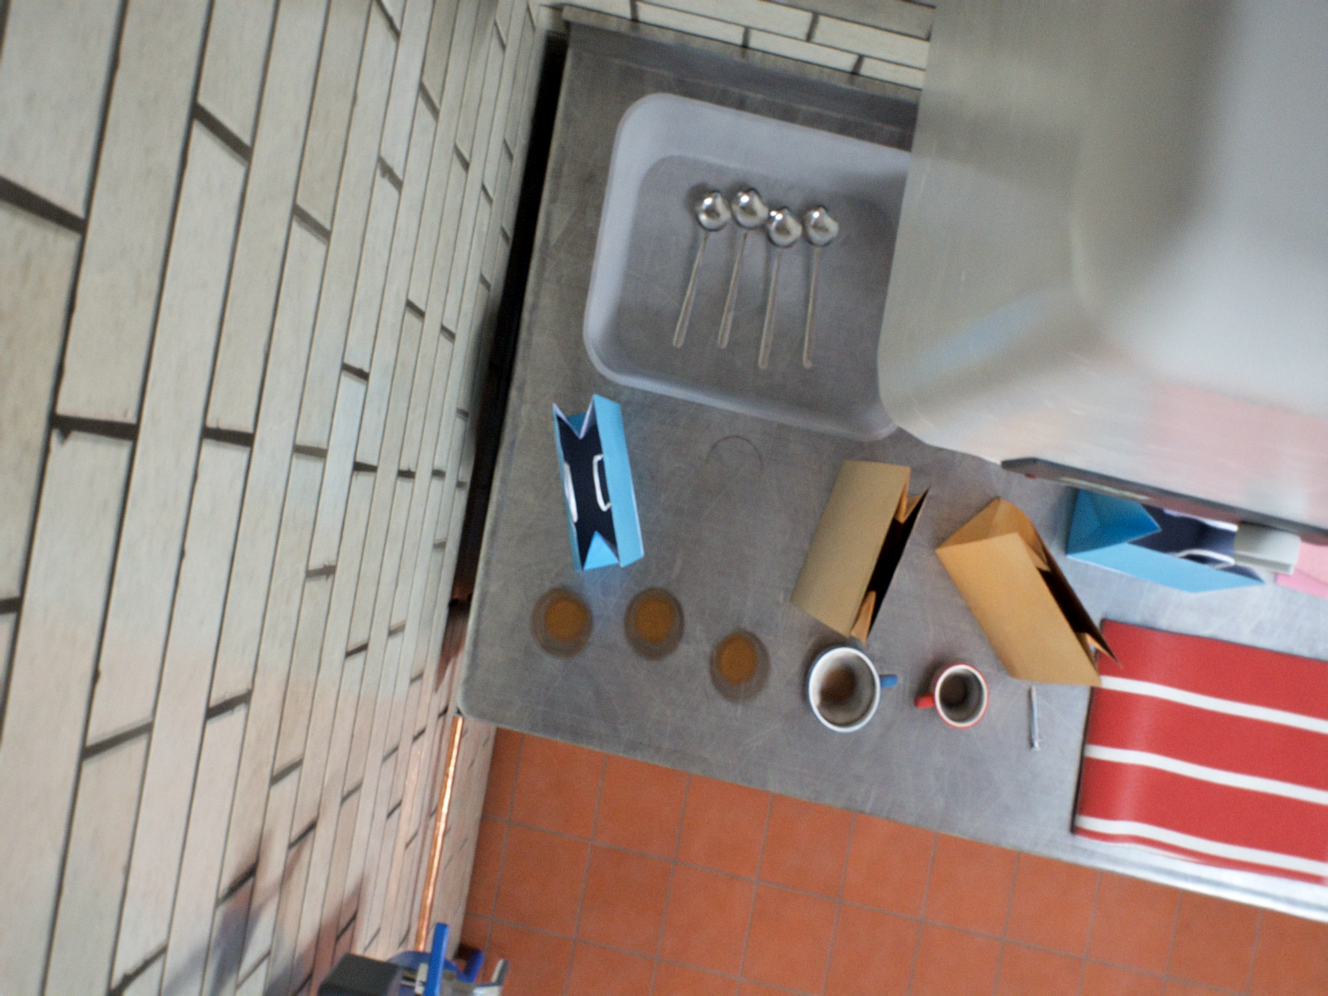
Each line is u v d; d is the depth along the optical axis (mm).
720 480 1668
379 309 1067
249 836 950
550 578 1668
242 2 669
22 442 522
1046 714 1668
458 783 2123
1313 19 488
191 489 717
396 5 959
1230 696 1662
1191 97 493
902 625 1668
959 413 838
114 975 724
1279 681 1662
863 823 2568
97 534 607
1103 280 512
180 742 769
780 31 1499
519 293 1855
